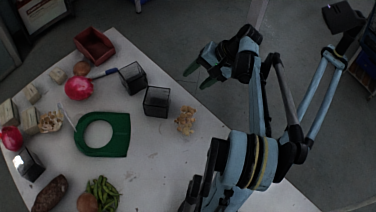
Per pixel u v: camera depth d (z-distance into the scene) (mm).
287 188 700
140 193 671
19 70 1814
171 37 2079
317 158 1556
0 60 1579
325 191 1425
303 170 1507
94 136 755
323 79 1953
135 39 2046
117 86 863
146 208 649
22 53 1927
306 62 2043
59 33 2072
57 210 611
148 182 691
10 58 1672
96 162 709
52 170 677
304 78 1937
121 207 644
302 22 2375
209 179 234
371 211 1309
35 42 2007
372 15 1902
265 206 668
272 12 2408
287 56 2059
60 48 1963
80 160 707
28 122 705
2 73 1678
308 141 406
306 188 1438
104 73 874
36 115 731
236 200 323
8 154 680
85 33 929
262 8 1662
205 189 232
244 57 446
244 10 2375
